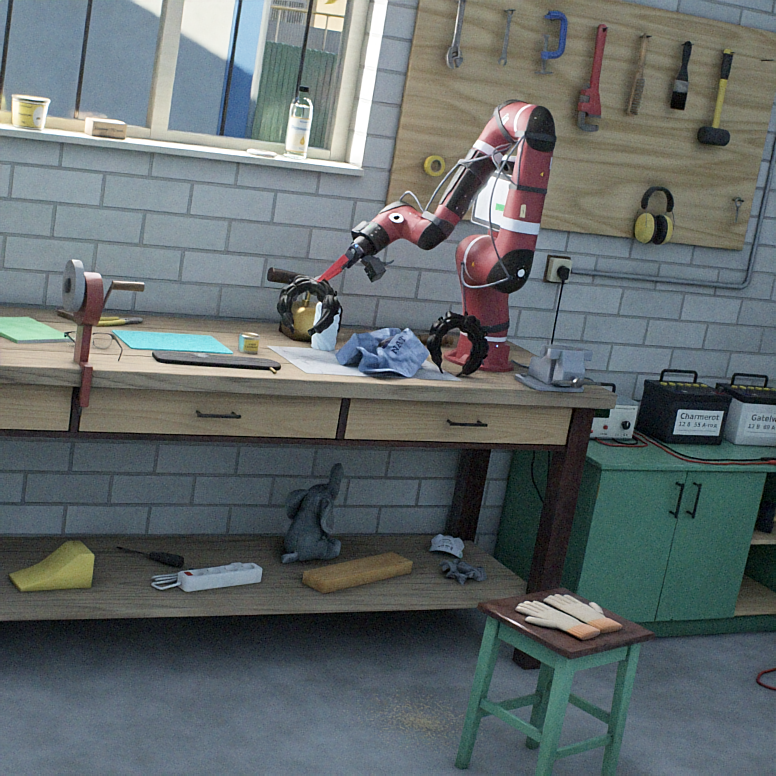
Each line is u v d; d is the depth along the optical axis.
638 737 4.167
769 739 4.289
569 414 4.326
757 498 4.905
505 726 4.101
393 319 4.701
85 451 4.370
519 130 4.072
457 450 4.945
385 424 4.063
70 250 4.182
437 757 3.854
